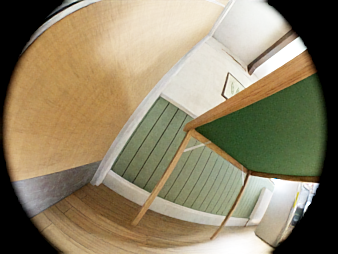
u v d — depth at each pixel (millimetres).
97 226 234
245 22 711
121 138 616
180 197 717
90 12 54
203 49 1169
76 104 169
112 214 371
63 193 212
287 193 440
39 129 90
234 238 438
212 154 848
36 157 90
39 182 96
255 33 765
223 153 588
